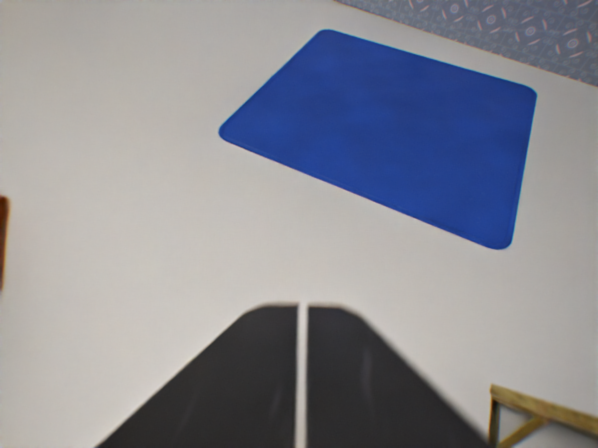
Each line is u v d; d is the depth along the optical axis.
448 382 0.278
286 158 0.417
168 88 0.490
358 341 0.082
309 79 0.520
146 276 0.318
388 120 0.471
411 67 0.554
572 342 0.303
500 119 0.485
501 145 0.452
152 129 0.437
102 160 0.401
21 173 0.383
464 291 0.326
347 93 0.503
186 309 0.302
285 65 0.539
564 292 0.331
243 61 0.541
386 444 0.054
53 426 0.248
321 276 0.327
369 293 0.320
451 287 0.328
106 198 0.369
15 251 0.327
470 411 0.267
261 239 0.349
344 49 0.577
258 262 0.333
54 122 0.435
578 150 0.455
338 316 0.093
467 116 0.485
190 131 0.439
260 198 0.380
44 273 0.315
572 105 0.515
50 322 0.290
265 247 0.343
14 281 0.309
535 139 0.464
